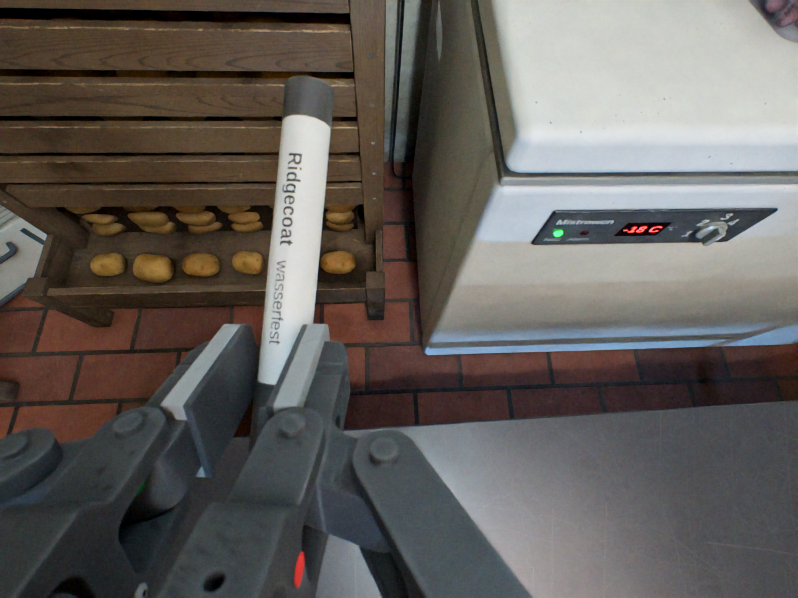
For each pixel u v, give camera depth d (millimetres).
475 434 381
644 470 376
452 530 60
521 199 410
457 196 578
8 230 985
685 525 360
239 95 611
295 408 83
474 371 1109
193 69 568
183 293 916
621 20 375
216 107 631
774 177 399
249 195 846
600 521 358
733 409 400
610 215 438
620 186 407
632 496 367
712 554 352
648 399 1101
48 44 525
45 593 52
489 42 404
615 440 384
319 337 109
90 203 850
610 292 677
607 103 336
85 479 68
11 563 51
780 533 361
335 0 489
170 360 1085
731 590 343
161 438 79
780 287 687
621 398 1099
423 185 981
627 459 378
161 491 81
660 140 334
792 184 417
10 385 1016
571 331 904
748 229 489
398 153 1321
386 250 1235
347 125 682
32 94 595
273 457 72
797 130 337
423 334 1051
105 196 830
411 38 953
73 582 59
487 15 409
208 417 94
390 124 1202
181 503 86
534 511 359
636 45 363
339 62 566
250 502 64
